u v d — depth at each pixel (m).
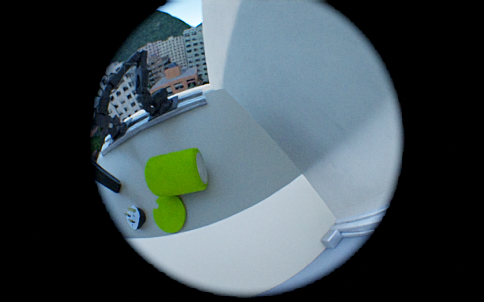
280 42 0.319
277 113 0.550
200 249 0.112
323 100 0.287
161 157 0.146
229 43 0.690
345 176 0.272
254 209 0.169
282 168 0.225
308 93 0.332
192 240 0.121
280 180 0.207
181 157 0.148
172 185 0.132
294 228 0.140
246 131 0.301
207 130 0.303
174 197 0.165
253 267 0.094
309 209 0.160
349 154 0.248
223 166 0.229
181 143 0.270
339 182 0.301
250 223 0.152
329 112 0.283
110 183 0.113
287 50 0.316
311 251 0.101
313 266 0.071
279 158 0.243
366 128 0.175
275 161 0.237
